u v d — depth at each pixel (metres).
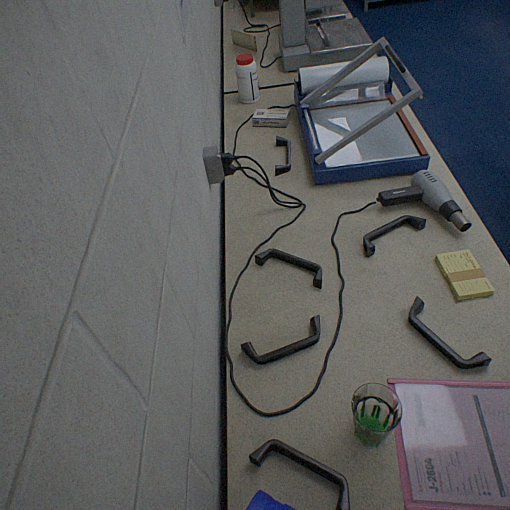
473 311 0.989
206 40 1.611
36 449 0.264
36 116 0.311
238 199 1.375
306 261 1.123
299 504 0.763
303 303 1.063
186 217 0.821
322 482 0.783
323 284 1.096
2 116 0.270
